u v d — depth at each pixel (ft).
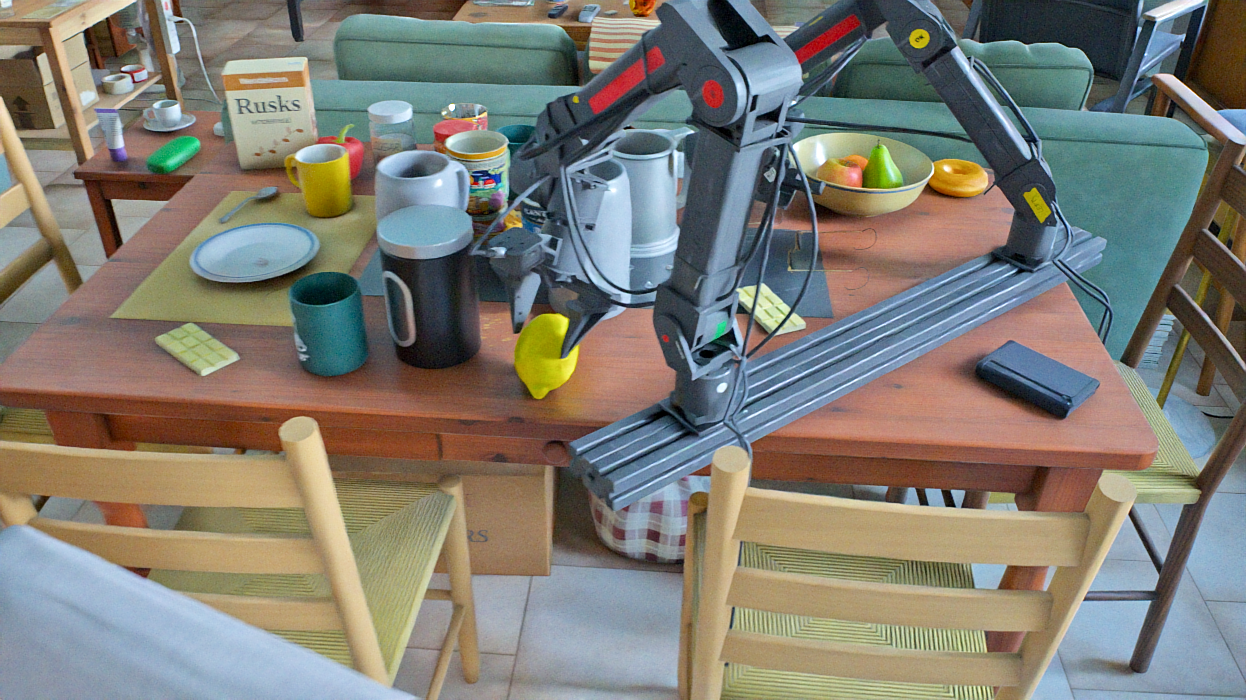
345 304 3.767
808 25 4.181
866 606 3.158
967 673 3.364
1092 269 6.317
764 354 4.090
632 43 6.340
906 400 3.839
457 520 4.926
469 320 3.937
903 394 3.871
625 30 6.389
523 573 6.335
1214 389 8.174
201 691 1.731
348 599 3.440
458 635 5.421
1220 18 12.916
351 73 6.675
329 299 4.005
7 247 9.963
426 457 4.131
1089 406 3.821
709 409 3.425
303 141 5.545
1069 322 4.335
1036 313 4.394
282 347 4.084
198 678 1.746
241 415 3.802
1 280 5.403
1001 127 4.171
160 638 1.803
